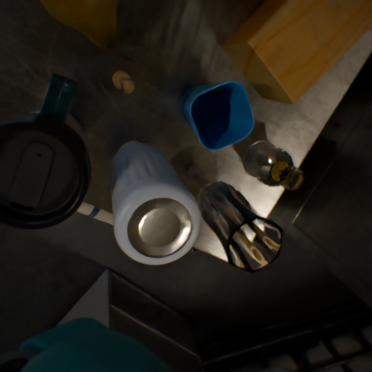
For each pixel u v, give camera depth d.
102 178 0.459
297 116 0.492
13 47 0.387
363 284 0.726
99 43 0.384
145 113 0.443
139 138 0.452
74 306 1.512
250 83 0.457
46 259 1.439
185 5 0.412
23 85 0.402
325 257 0.841
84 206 0.535
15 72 0.395
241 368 1.665
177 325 1.547
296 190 1.038
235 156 0.491
